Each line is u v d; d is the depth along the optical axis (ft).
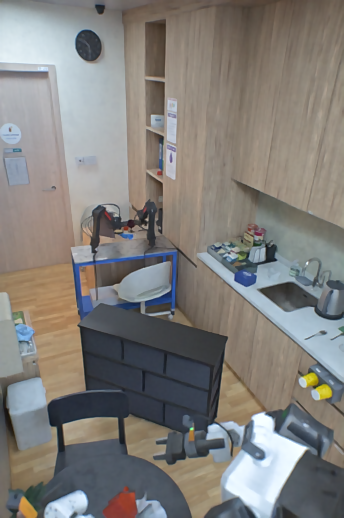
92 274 13.691
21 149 13.882
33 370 9.129
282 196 8.691
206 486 8.037
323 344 7.632
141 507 5.022
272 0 7.766
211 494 7.894
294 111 7.924
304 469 3.504
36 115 13.616
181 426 8.909
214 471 8.329
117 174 15.518
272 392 9.018
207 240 11.079
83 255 11.604
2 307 7.459
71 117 13.874
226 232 11.235
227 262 10.277
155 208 11.716
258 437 3.467
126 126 14.812
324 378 7.059
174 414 8.823
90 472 5.664
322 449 3.923
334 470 3.407
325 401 7.437
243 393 10.286
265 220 11.049
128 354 8.544
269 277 9.980
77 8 12.539
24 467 8.337
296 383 8.141
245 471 3.565
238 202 10.916
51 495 3.885
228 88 9.252
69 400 6.801
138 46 12.430
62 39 12.726
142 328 8.607
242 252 10.612
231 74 9.127
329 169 7.371
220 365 8.700
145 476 5.624
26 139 13.828
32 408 8.267
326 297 8.043
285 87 8.037
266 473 3.516
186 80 10.041
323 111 7.267
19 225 15.096
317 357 7.344
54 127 13.916
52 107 13.524
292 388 8.298
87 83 13.595
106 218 11.776
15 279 15.340
